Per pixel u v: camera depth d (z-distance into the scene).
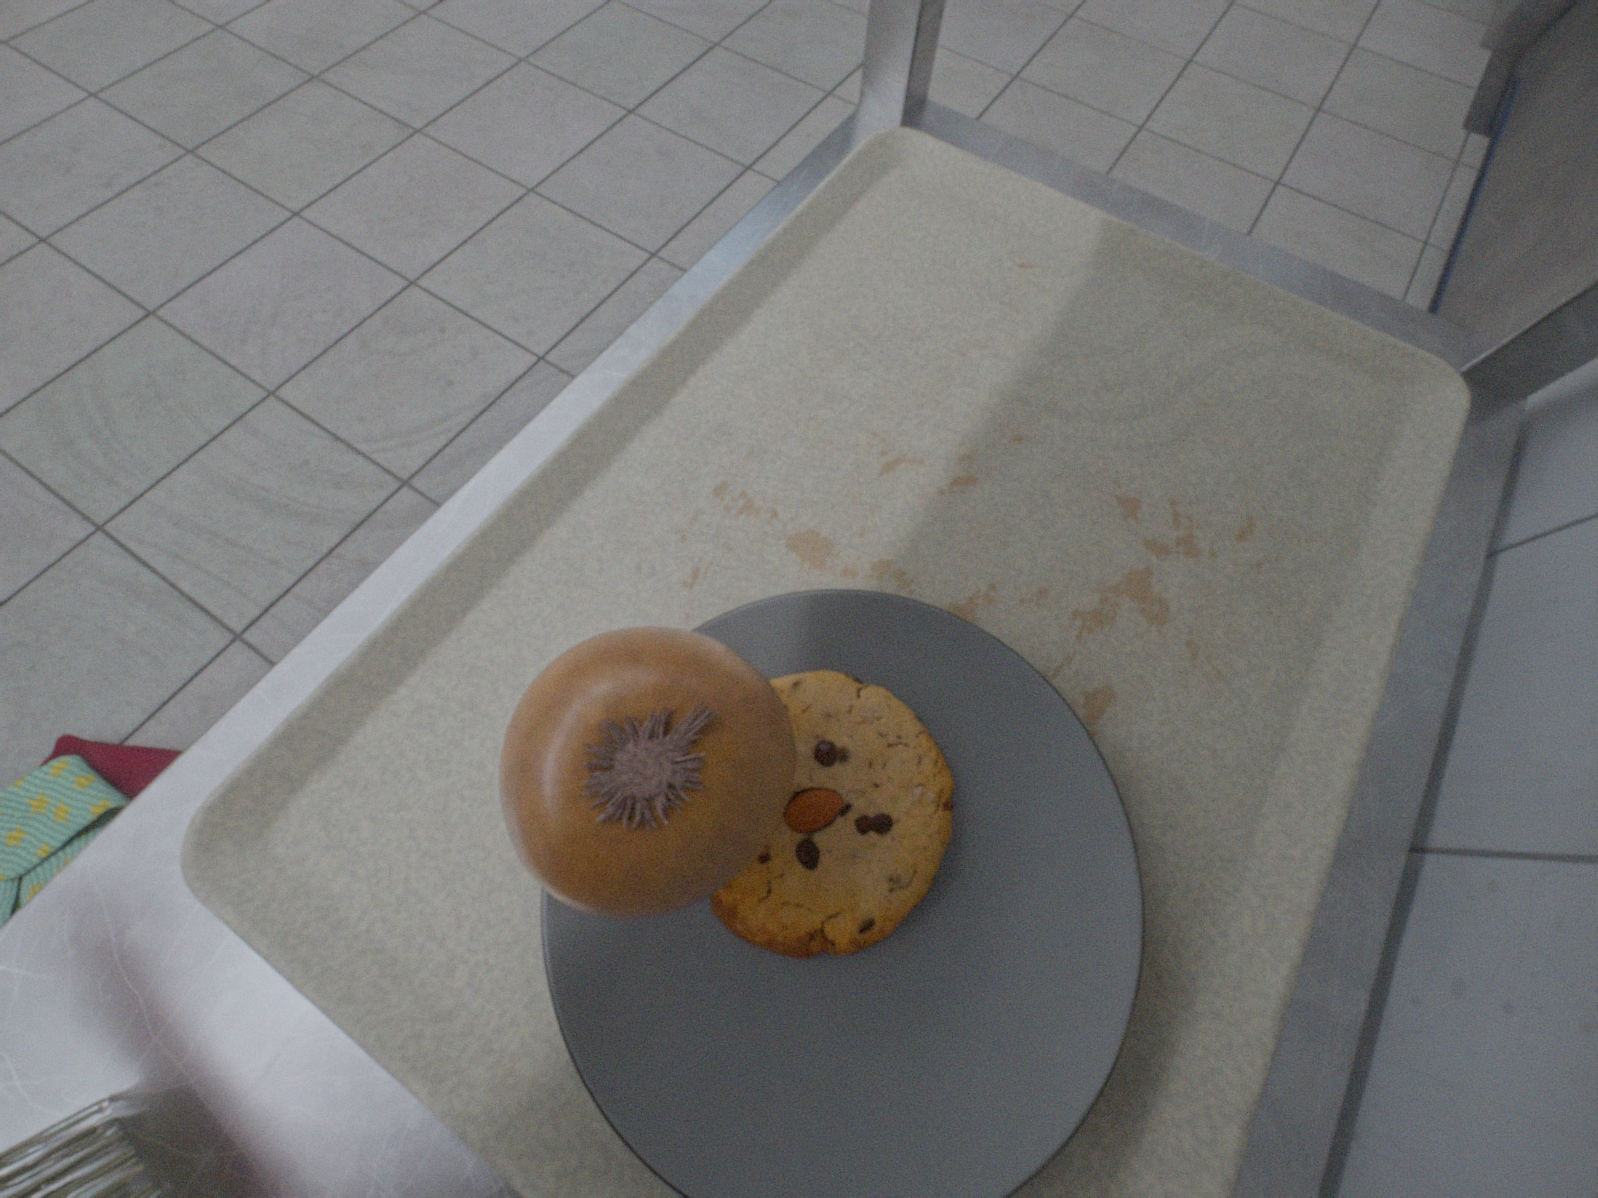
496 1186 0.210
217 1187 0.207
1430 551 0.314
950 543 0.274
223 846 0.212
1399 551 0.270
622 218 0.717
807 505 0.279
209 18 0.835
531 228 0.706
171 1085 0.217
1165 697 0.251
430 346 0.638
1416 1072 0.231
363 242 0.690
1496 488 0.330
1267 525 0.282
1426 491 0.280
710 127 0.783
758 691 0.163
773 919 0.197
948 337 0.319
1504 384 0.352
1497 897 0.241
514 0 0.873
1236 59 0.875
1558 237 0.549
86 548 0.542
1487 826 0.260
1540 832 0.240
